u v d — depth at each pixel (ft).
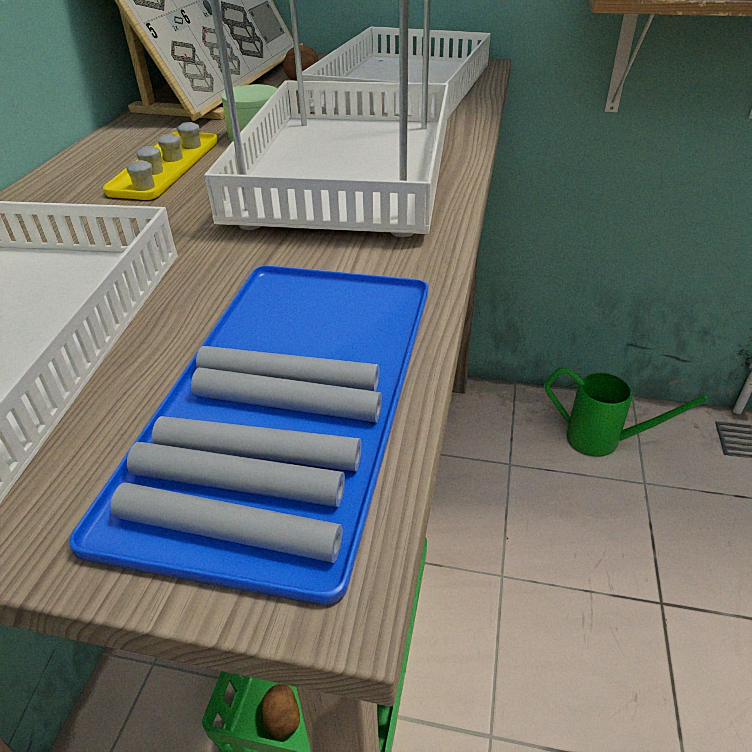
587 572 4.153
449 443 5.063
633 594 4.026
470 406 5.388
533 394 5.487
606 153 4.233
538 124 4.206
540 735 3.406
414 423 1.517
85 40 3.027
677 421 5.199
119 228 2.325
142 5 2.967
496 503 4.598
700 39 3.720
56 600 1.179
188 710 3.542
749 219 4.312
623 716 3.471
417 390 1.608
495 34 3.924
